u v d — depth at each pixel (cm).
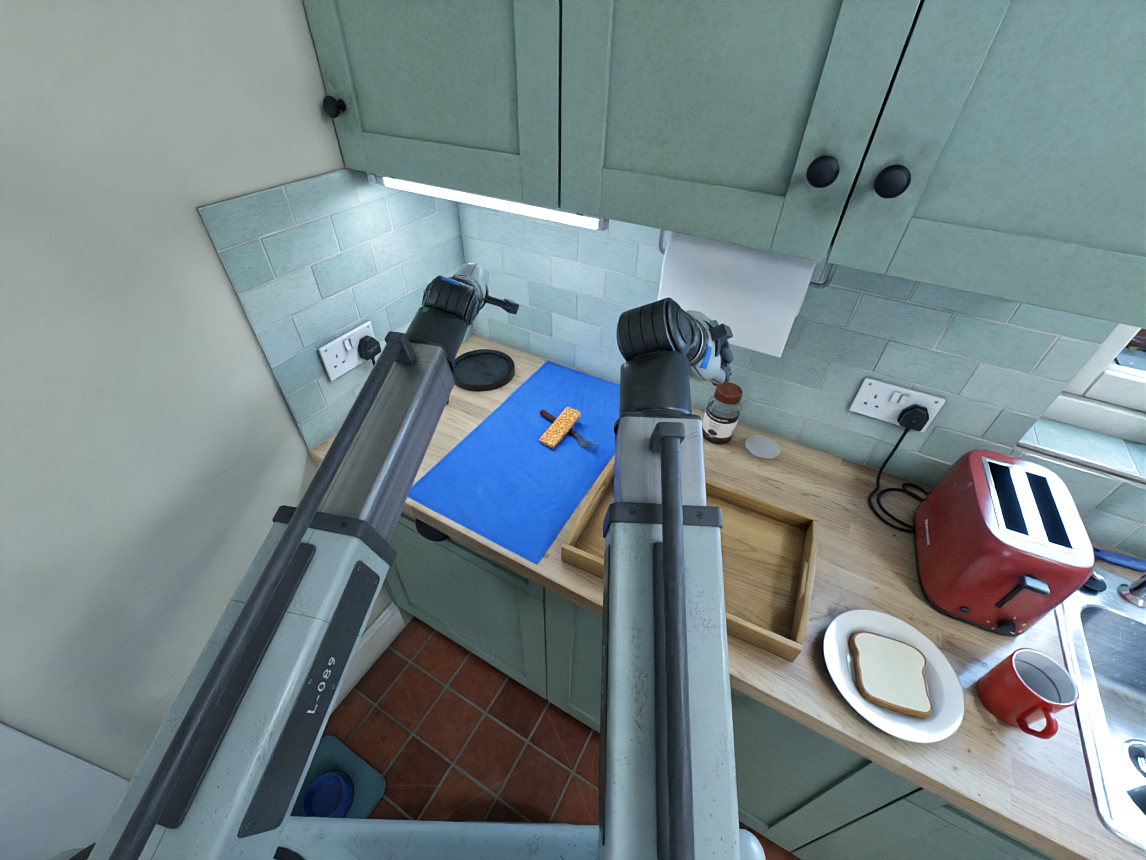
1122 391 90.0
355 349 111.5
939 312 86.1
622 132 66.6
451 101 76.7
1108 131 44.8
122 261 70.2
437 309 60.5
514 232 121.9
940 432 97.8
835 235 65.7
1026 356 83.3
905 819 81.7
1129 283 49.4
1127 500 87.8
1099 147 45.6
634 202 70.6
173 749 30.7
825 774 87.9
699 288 80.1
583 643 107.6
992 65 46.1
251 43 74.9
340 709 152.1
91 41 59.9
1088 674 75.5
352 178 97.3
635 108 64.1
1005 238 52.3
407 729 148.4
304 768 38.3
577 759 143.2
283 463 106.7
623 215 72.6
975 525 76.0
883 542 94.5
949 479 88.4
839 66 51.1
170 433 84.0
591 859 44.2
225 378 89.2
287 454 106.8
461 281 67.0
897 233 57.0
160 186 71.1
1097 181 47.0
